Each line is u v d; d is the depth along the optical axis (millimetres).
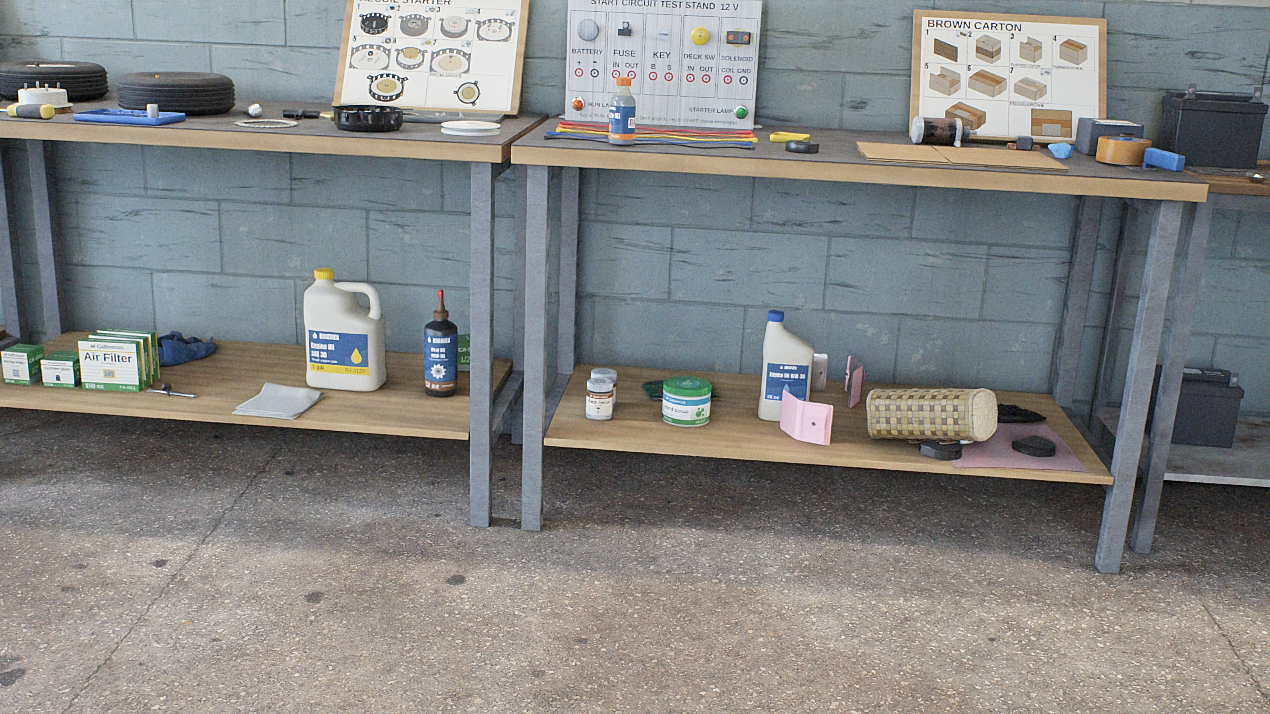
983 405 2680
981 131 2905
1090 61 2922
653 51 2949
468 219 3243
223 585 2504
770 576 2648
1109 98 3014
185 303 3381
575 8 2936
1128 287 3145
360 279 3317
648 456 3294
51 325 3357
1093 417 3215
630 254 3233
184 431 3325
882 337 3240
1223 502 3148
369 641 2319
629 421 2877
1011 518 2997
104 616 2363
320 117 2852
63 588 2461
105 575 2522
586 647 2332
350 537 2744
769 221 3176
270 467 3110
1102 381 3205
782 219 3171
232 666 2214
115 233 3339
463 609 2453
